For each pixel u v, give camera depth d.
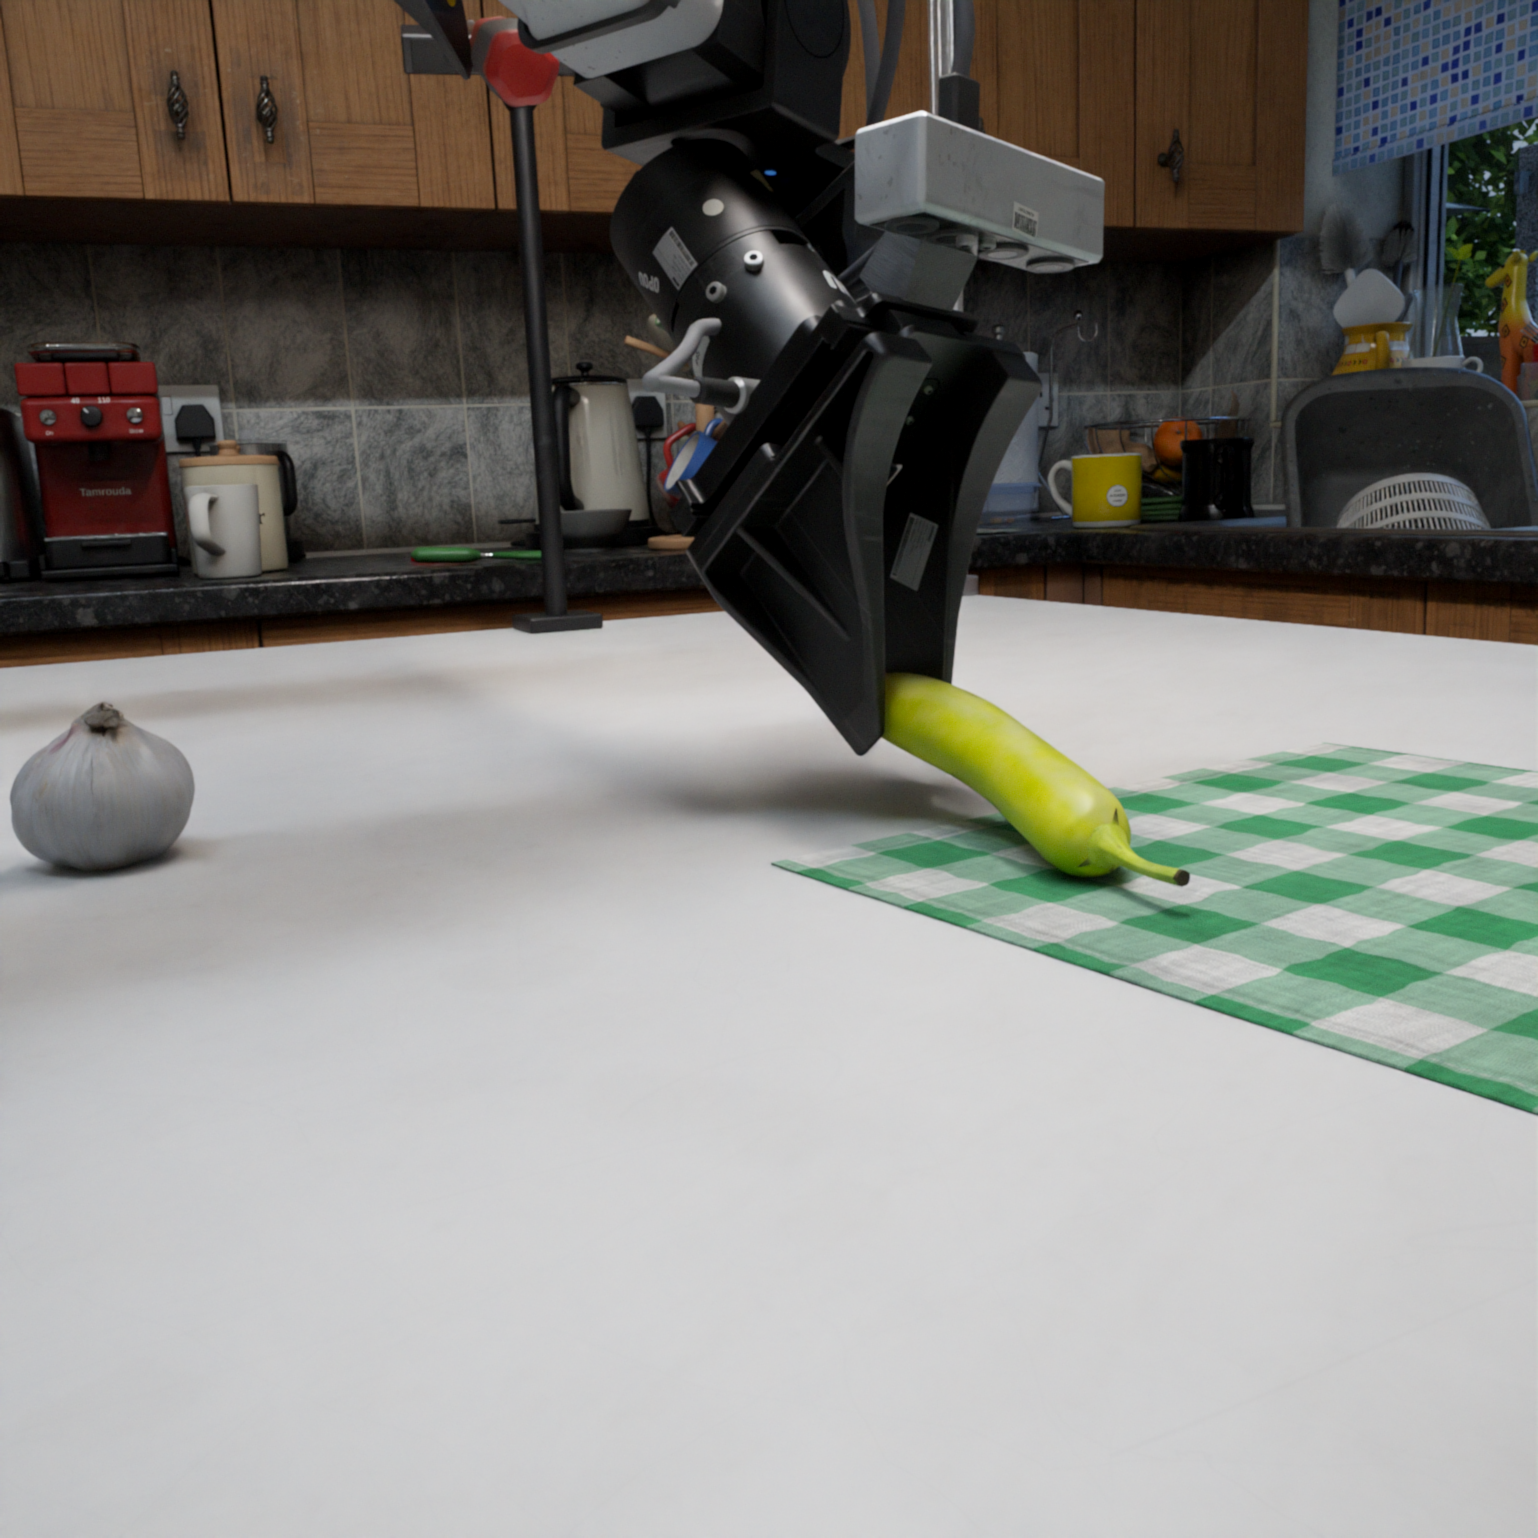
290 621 1.458
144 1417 0.172
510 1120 0.250
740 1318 0.187
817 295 0.461
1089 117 2.015
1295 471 1.655
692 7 0.444
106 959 0.351
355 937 0.360
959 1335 0.181
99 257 1.859
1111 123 2.029
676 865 0.416
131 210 1.659
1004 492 2.010
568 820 0.480
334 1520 0.153
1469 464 1.729
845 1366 0.176
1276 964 0.308
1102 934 0.334
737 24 0.458
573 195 1.774
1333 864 0.383
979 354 0.449
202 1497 0.157
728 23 0.454
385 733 0.680
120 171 1.591
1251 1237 0.201
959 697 0.433
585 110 1.770
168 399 1.903
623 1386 0.174
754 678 0.820
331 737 0.675
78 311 1.860
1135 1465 0.156
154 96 1.592
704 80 0.481
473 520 2.086
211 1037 0.295
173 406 1.910
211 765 0.614
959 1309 0.187
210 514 1.446
